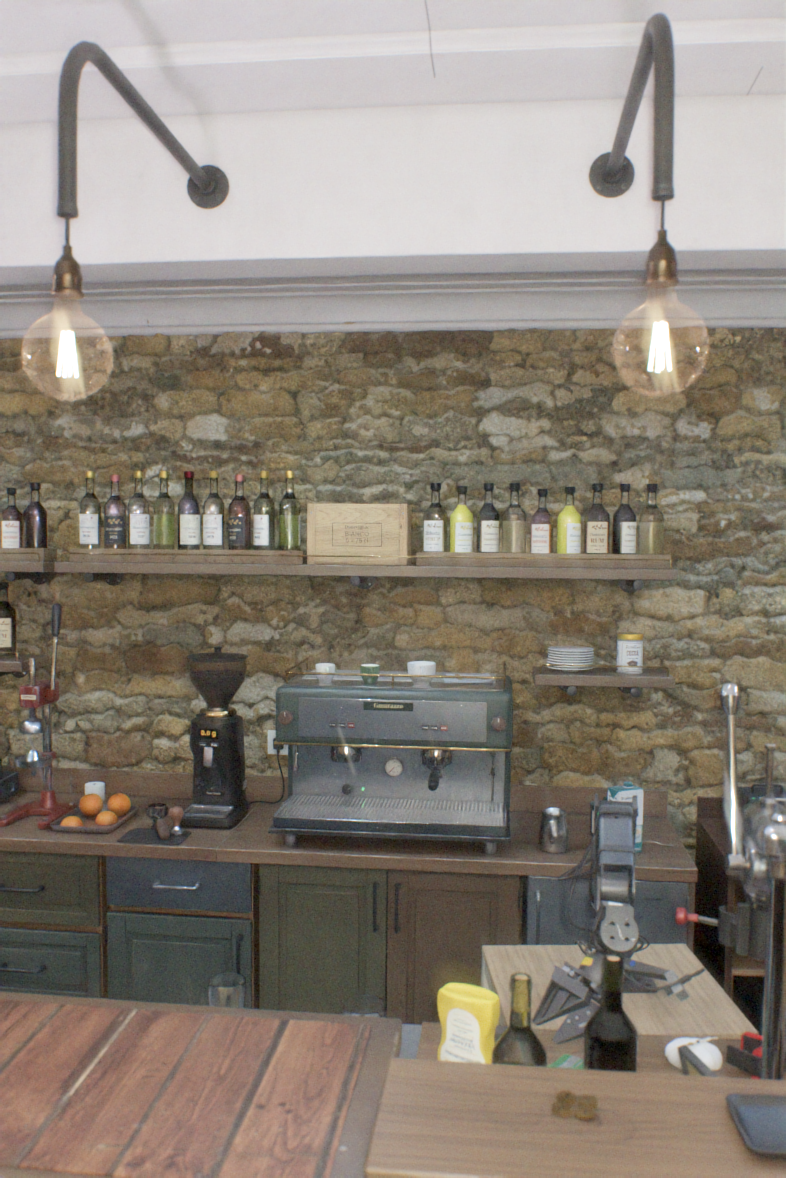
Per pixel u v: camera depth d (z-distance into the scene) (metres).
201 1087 1.309
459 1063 1.284
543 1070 1.267
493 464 3.539
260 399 3.611
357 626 3.630
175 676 3.705
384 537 3.356
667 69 1.330
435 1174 1.057
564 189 2.042
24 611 3.756
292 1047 1.417
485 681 3.221
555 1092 1.216
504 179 2.055
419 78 1.942
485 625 3.552
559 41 1.753
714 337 3.430
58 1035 1.441
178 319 3.613
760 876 1.509
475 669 3.576
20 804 3.551
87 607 3.733
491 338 3.528
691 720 3.507
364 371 3.554
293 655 3.649
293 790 3.338
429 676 3.104
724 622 3.480
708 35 1.723
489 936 3.026
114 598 3.709
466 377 3.521
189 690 3.694
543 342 3.499
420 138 2.069
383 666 3.611
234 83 1.915
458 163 2.063
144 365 3.651
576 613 3.541
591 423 3.487
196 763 3.408
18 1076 1.327
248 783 3.633
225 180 2.113
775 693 3.468
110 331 3.642
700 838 3.400
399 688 3.126
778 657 3.458
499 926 3.017
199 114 2.116
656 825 3.363
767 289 3.316
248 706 3.686
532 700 3.555
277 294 3.487
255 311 3.571
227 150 2.116
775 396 3.409
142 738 3.724
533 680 3.558
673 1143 1.110
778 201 1.996
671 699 3.512
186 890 3.122
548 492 3.529
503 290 3.399
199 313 3.596
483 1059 1.548
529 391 3.479
